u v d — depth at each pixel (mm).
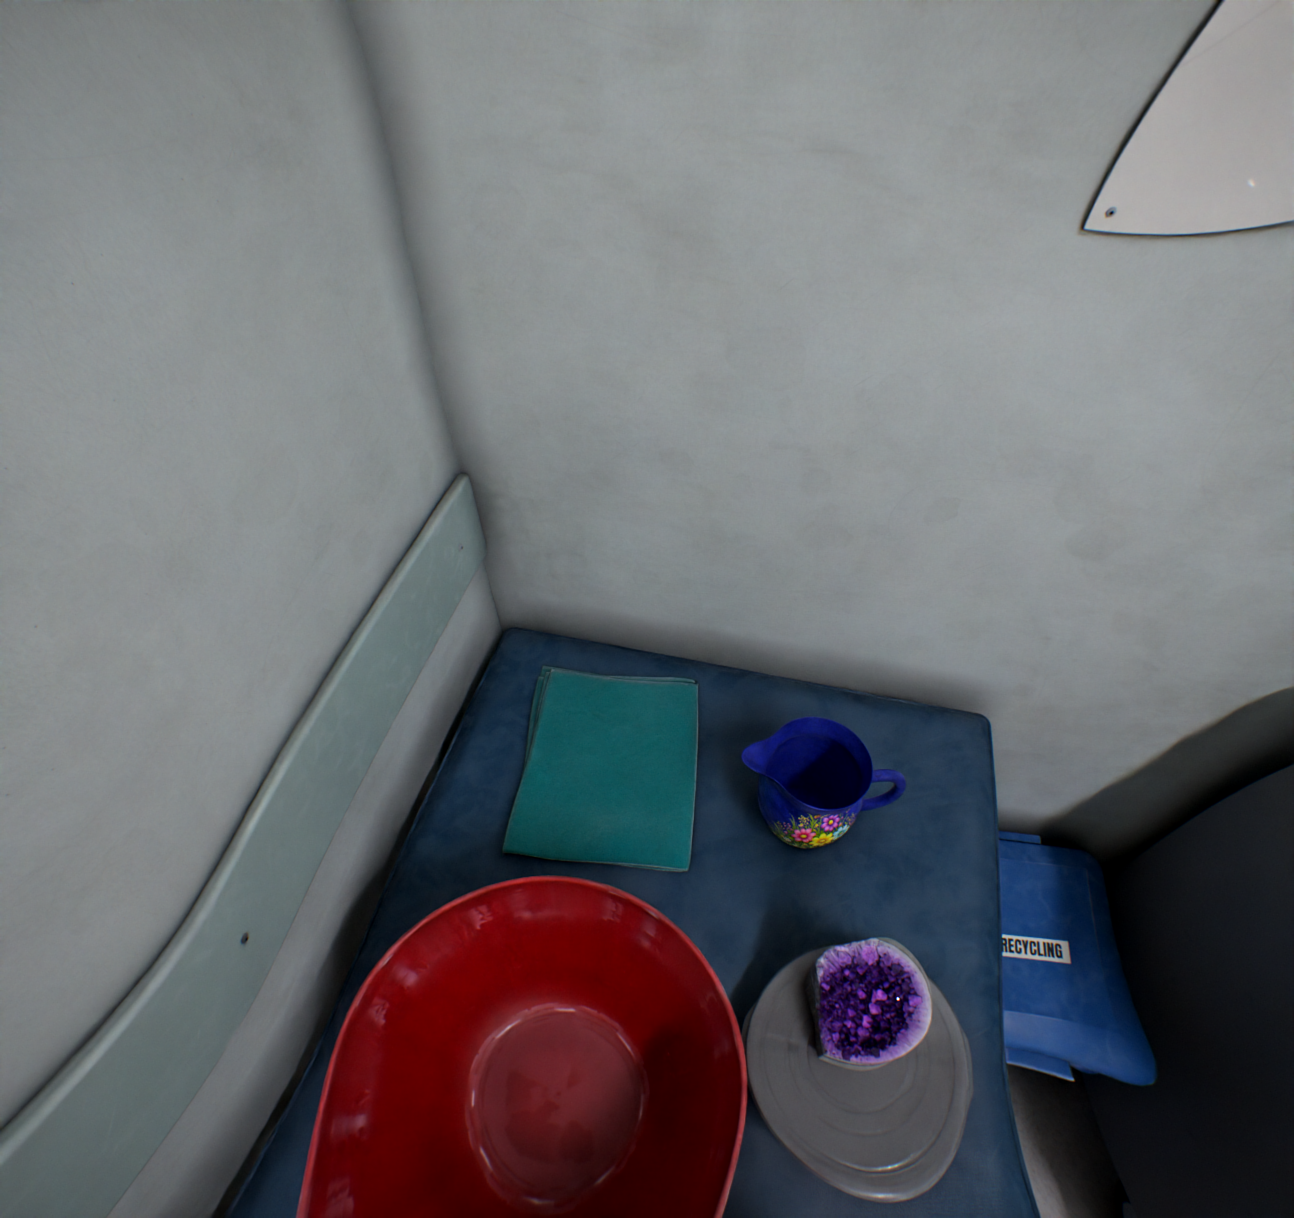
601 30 421
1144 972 931
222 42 370
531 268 561
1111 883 1049
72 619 329
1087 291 474
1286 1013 764
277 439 461
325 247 464
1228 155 409
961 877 682
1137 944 953
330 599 559
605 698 808
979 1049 577
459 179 514
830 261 507
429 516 699
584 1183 508
